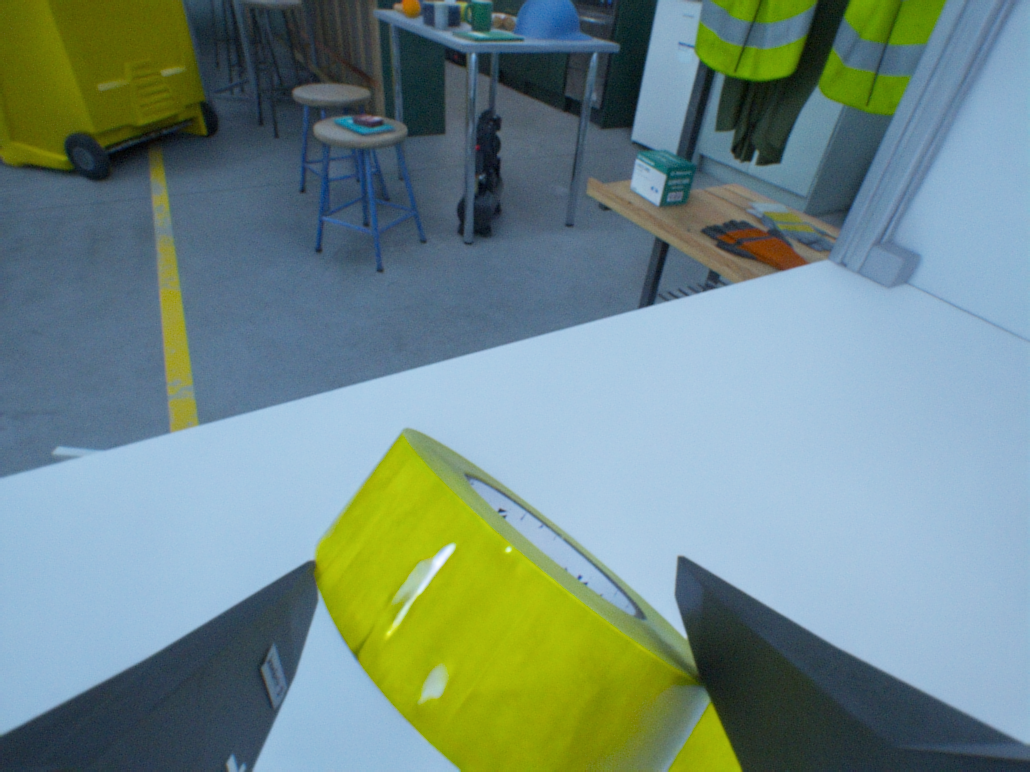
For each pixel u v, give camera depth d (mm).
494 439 377
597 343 481
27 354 1478
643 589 295
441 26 1935
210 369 1484
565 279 2050
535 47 1850
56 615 261
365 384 413
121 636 256
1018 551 333
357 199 2159
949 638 285
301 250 2080
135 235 2078
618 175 3099
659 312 532
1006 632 290
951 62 510
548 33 1961
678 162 1328
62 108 2332
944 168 568
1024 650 283
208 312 1701
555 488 346
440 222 2387
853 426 416
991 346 527
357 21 3219
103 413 1323
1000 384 476
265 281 1877
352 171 2826
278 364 1522
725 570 308
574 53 3946
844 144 2562
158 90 2632
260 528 307
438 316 1780
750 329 519
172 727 72
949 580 313
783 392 444
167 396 1387
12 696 233
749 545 322
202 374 1465
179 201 2361
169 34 2679
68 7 2178
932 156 571
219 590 277
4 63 2263
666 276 2131
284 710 236
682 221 1285
